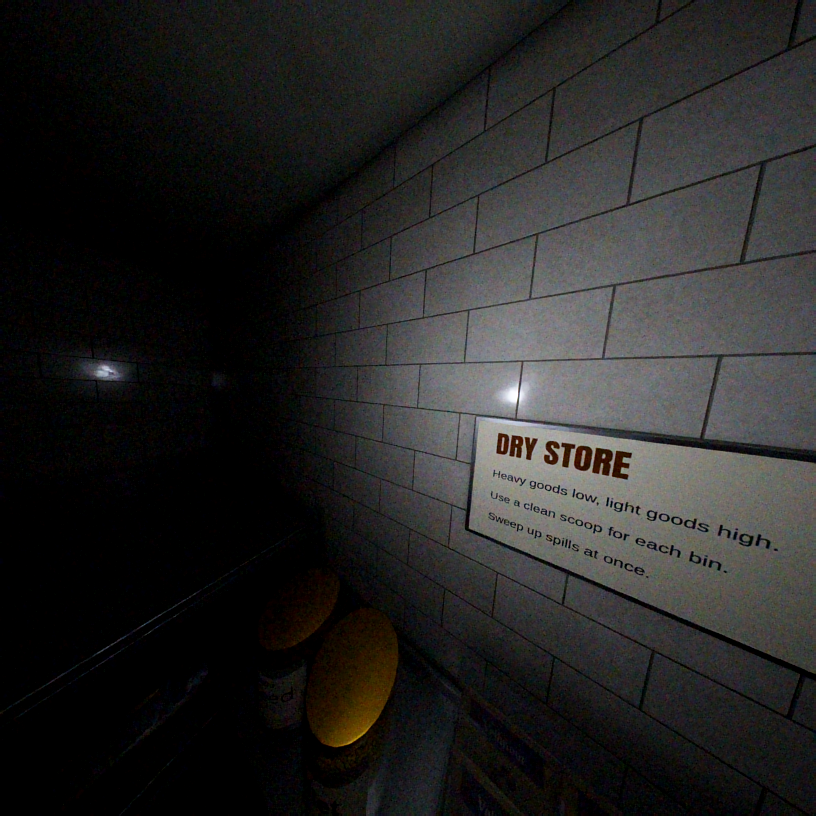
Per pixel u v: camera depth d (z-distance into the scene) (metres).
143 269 0.827
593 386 0.244
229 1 0.247
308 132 0.371
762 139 0.174
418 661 0.404
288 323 0.623
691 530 0.205
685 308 0.202
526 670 0.307
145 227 0.633
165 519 0.557
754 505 0.184
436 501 0.374
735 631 0.194
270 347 0.698
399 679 0.393
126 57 0.296
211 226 0.612
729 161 0.183
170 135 0.388
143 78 0.316
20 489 0.659
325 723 0.235
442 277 0.340
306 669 0.319
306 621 0.337
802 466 0.170
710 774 0.213
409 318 0.381
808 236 0.165
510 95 0.271
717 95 0.184
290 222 0.578
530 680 0.305
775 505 0.178
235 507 0.632
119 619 0.322
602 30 0.221
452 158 0.319
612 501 0.237
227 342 0.928
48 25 0.272
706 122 0.188
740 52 0.176
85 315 0.727
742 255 0.183
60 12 0.262
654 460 0.216
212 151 0.411
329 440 0.544
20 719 0.227
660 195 0.206
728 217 0.185
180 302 0.927
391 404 0.419
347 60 0.286
